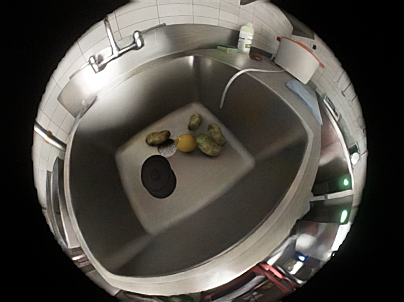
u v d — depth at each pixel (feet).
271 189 0.331
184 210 0.920
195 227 0.513
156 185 1.006
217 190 0.993
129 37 0.274
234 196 0.639
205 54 0.720
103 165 0.738
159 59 0.707
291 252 1.357
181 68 0.794
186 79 0.967
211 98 1.085
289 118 0.444
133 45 0.345
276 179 0.364
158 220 0.866
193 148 1.062
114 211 0.549
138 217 0.803
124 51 0.344
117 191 0.768
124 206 0.728
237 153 1.155
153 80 0.743
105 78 0.517
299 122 0.383
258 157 0.963
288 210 0.204
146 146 1.193
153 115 1.140
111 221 0.436
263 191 0.377
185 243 0.345
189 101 1.332
